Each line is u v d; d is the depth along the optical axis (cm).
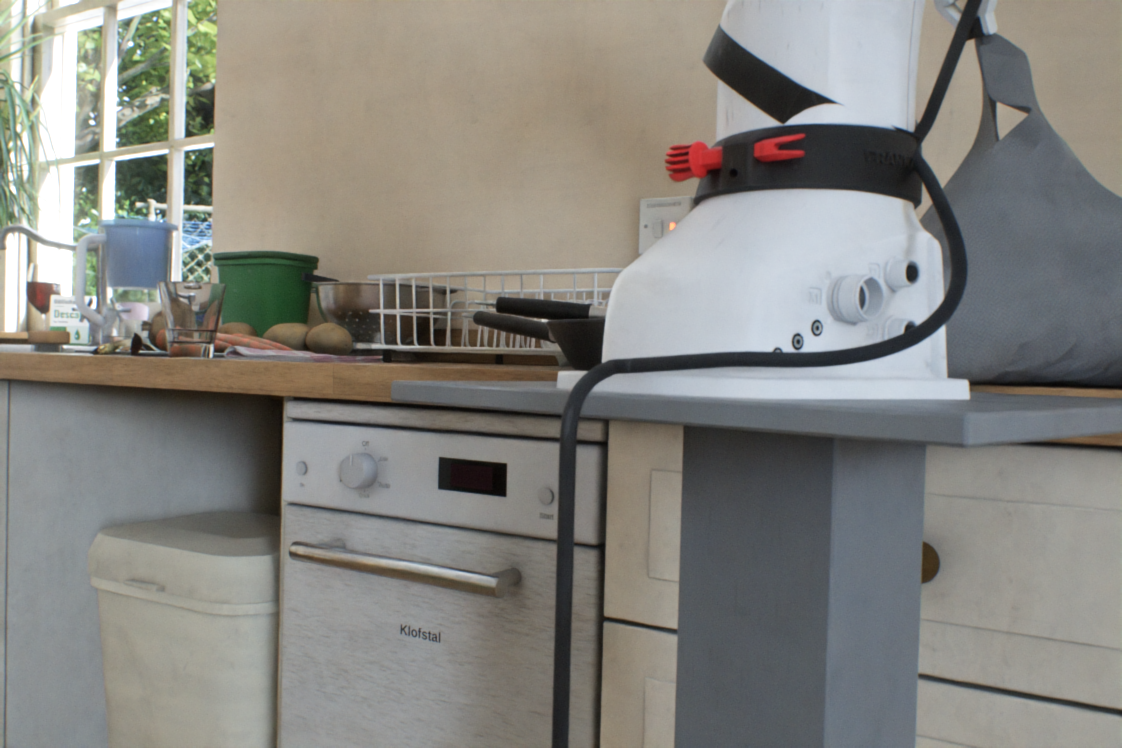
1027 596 77.8
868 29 52.9
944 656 81.3
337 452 117.4
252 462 200.5
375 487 114.2
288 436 121.8
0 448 158.6
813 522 52.6
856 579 53.5
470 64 180.2
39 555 164.3
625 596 97.2
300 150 203.6
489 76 178.0
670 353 48.8
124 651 145.2
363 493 115.2
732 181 53.3
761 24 54.5
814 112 53.1
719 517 56.9
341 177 197.4
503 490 104.5
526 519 103.0
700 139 156.1
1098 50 126.5
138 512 179.4
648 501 95.8
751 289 47.2
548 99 171.3
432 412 110.5
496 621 105.6
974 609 79.9
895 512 56.3
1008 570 78.5
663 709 94.8
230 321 187.6
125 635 144.9
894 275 51.5
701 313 48.1
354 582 116.5
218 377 126.2
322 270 200.2
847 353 44.3
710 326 47.7
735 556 56.1
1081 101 127.5
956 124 135.7
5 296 290.7
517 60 174.7
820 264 49.1
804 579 53.0
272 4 208.0
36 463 163.5
